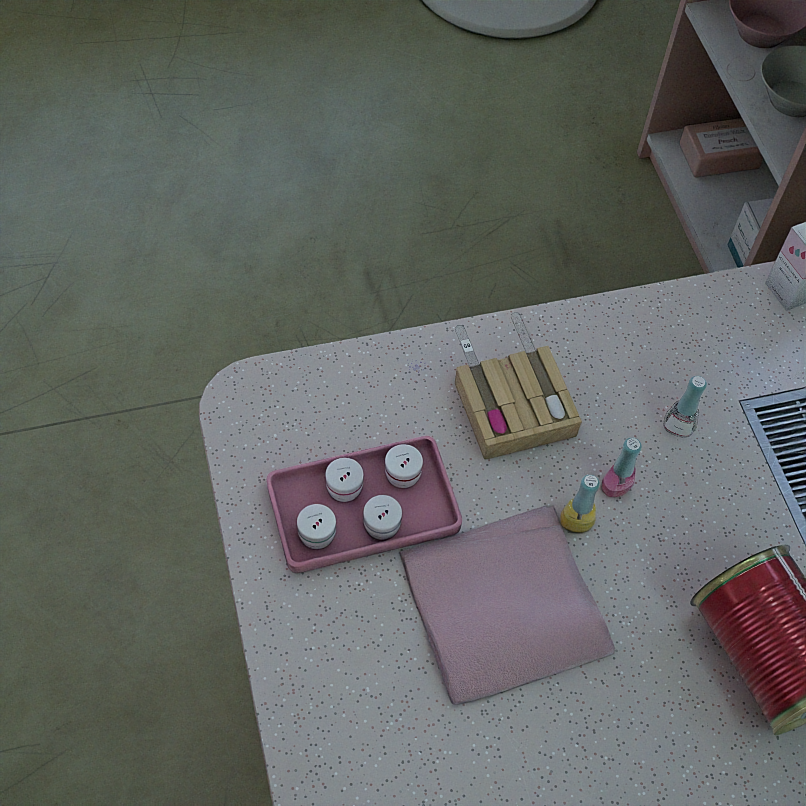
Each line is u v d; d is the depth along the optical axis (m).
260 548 1.014
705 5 1.960
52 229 2.123
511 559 1.010
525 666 0.952
